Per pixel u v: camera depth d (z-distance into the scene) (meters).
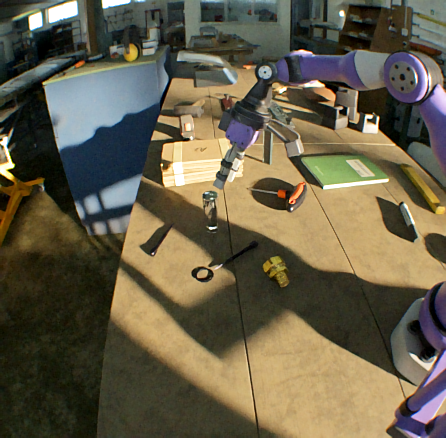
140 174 1.614
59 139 1.422
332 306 0.466
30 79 2.711
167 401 0.347
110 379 0.367
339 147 0.929
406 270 0.515
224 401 0.349
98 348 1.210
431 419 0.201
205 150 0.775
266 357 0.402
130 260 0.558
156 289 0.504
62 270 1.583
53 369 1.088
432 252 0.547
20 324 1.257
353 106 1.100
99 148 1.490
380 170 0.791
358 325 0.433
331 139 0.977
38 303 1.381
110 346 0.411
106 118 1.397
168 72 1.764
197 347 0.418
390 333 0.413
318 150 0.907
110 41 6.542
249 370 0.389
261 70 0.439
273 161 0.848
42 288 1.466
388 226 0.619
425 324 0.321
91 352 1.189
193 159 0.737
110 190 1.653
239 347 0.417
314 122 1.101
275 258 0.506
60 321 1.307
